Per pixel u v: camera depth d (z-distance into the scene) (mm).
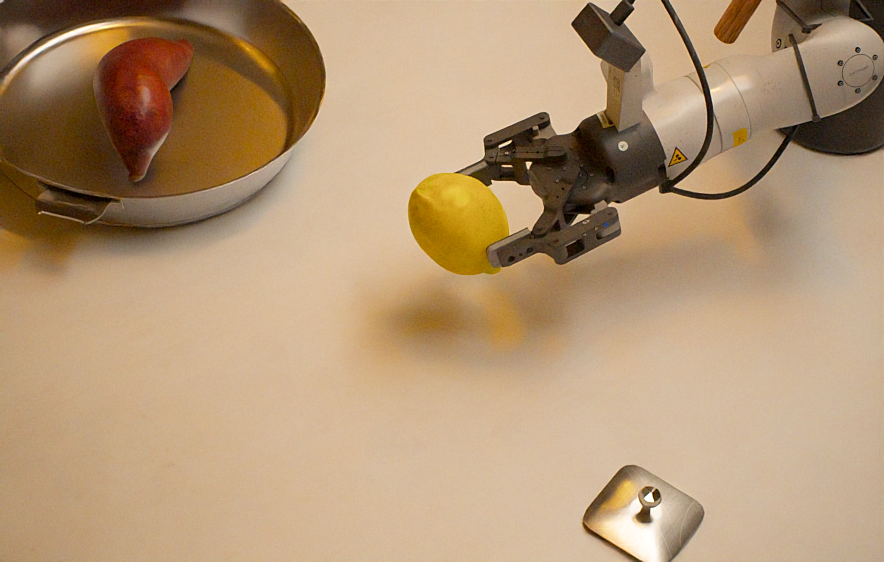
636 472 1360
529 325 1468
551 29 1746
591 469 1369
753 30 1779
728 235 1568
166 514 1300
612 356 1453
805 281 1537
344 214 1536
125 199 1439
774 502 1365
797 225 1586
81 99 1594
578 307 1488
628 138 1370
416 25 1729
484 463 1363
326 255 1500
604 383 1432
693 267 1535
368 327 1448
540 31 1742
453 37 1722
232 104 1610
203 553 1280
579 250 1361
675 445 1395
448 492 1340
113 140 1503
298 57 1615
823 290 1532
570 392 1422
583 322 1476
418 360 1429
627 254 1538
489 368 1431
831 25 1387
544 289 1498
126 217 1471
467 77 1682
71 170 1530
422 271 1498
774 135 1669
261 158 1565
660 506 1337
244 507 1311
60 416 1352
